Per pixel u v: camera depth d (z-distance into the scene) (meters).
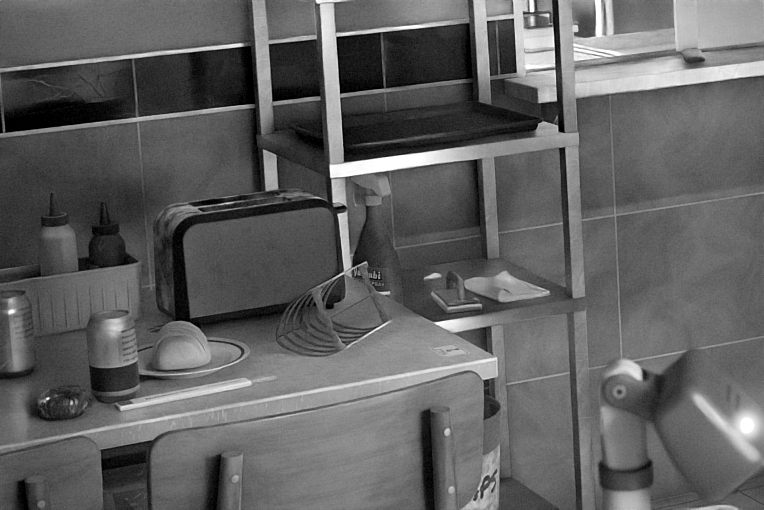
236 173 3.880
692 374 1.200
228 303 3.101
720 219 4.340
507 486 4.089
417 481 2.570
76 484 2.414
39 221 3.734
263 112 3.835
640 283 4.276
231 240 3.096
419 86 4.012
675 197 4.287
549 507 3.957
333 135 3.495
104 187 3.777
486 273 3.954
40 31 3.702
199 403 2.723
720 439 1.177
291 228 3.134
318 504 2.495
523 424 4.200
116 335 2.726
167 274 3.114
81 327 3.135
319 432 2.469
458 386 2.577
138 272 3.161
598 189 4.209
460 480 2.618
